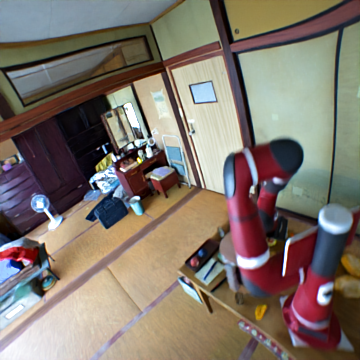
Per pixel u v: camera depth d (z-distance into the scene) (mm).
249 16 1283
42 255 2166
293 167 474
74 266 2308
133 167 2997
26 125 1444
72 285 2029
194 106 2286
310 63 1177
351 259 766
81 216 3398
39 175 3298
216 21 1446
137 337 1373
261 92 1623
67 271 2251
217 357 1121
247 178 491
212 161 2587
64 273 2229
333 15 937
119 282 1944
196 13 1532
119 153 4358
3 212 3056
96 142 3961
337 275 767
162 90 2533
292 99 1441
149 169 3631
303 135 1533
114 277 2019
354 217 439
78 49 1593
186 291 1635
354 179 1314
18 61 1320
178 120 2619
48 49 1431
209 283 985
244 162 492
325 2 969
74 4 1093
